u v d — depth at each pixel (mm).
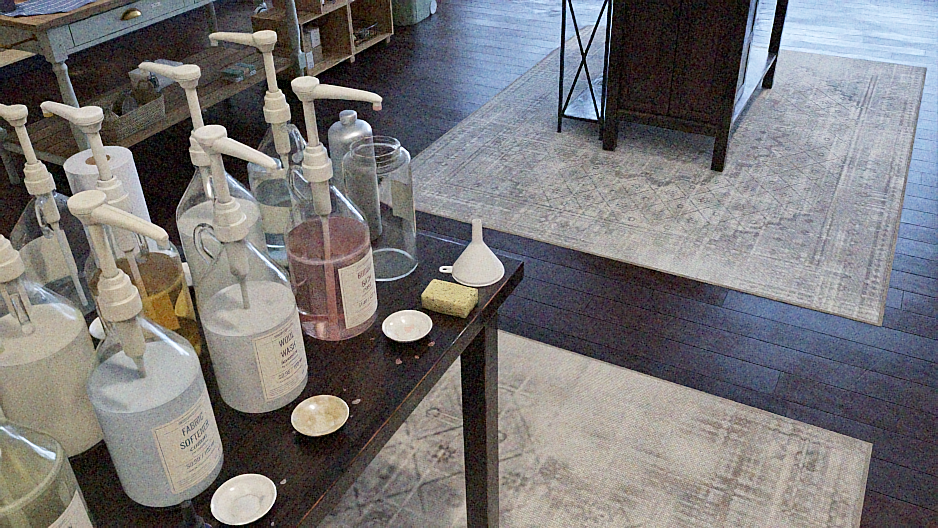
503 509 2100
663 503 2102
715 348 2626
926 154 3751
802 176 3593
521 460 2239
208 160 1213
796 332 2683
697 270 2995
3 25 3069
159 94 3733
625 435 2308
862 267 2983
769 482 2150
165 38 5535
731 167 3685
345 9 4836
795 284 2904
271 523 994
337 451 1091
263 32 1289
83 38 3196
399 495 2148
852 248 3092
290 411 1159
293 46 4351
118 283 882
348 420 1140
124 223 805
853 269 2973
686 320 2755
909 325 2698
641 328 2723
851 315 2746
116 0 3256
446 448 2284
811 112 4178
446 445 2294
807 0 5875
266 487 1024
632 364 2571
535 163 3773
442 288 1355
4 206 3571
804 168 3657
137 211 1591
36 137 3626
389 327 1295
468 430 1658
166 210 3500
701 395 2438
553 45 5191
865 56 4865
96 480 1060
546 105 4352
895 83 4480
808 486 2136
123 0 3285
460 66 4911
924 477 2156
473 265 1405
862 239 3144
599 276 2989
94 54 5290
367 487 2174
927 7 5653
